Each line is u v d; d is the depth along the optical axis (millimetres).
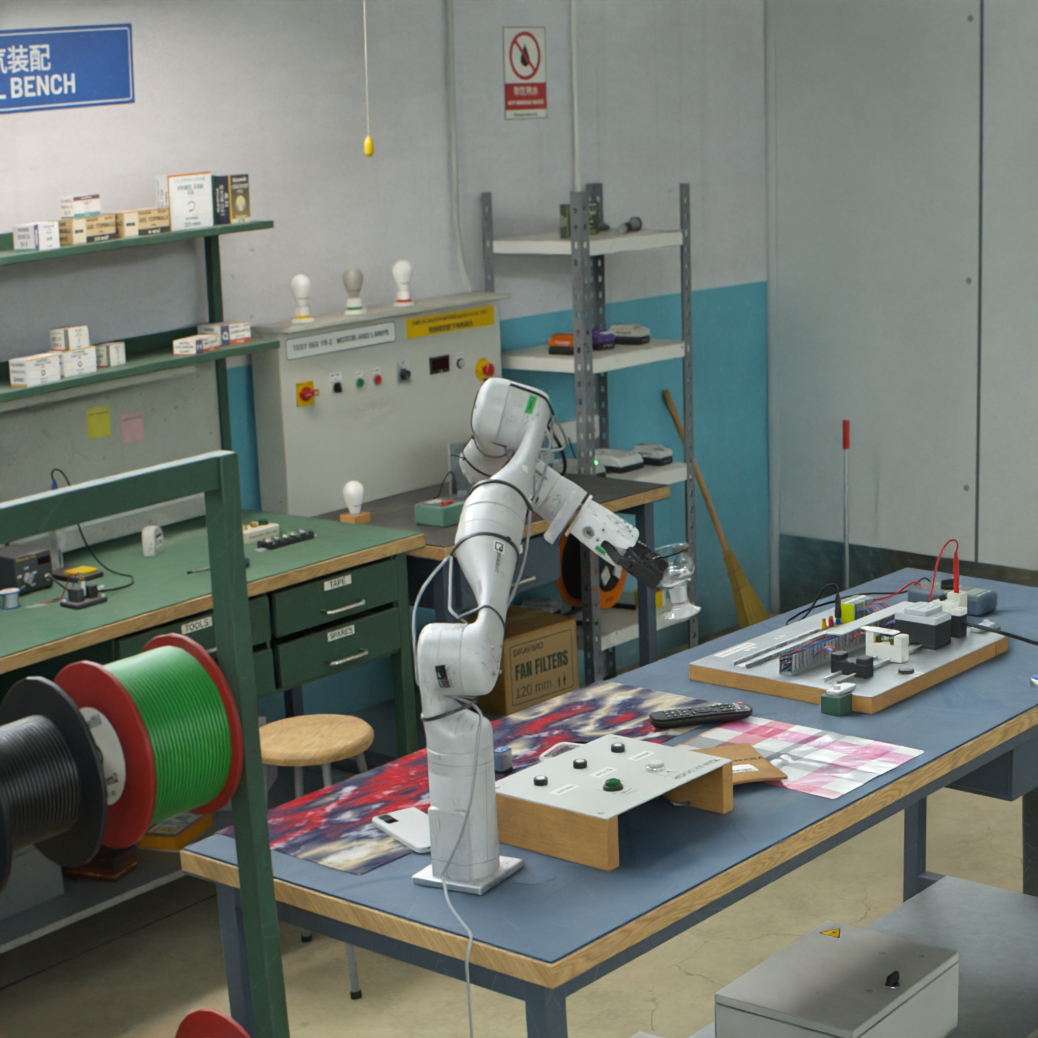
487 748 2710
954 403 6970
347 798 3096
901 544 7274
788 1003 3627
